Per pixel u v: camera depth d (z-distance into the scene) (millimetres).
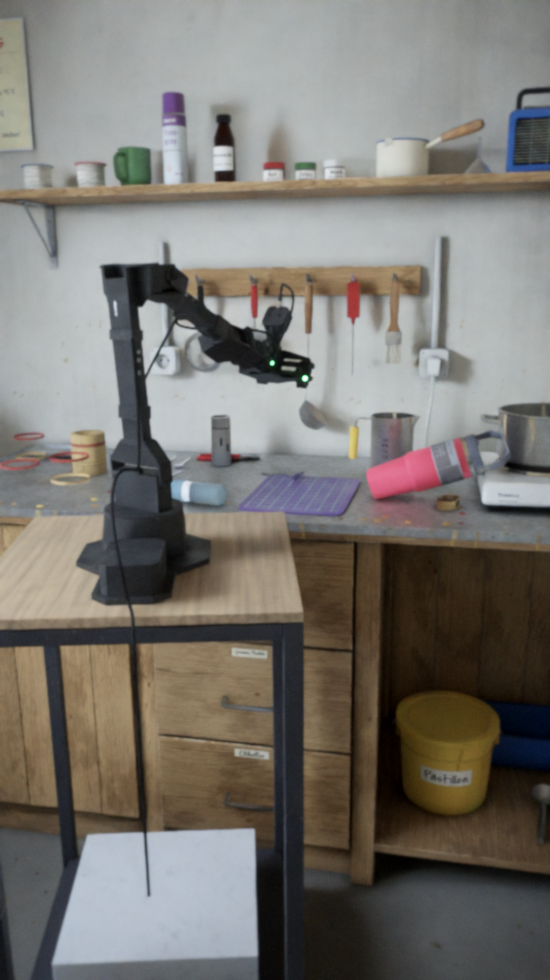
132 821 1888
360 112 1896
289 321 1437
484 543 1488
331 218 1970
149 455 1194
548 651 2123
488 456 1809
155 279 1134
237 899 1405
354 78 1880
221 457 1999
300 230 1991
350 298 1949
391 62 1856
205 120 1969
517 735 2114
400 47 1845
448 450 1622
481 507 1632
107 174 2050
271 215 1996
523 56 1801
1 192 1910
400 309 1992
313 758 1694
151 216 2055
